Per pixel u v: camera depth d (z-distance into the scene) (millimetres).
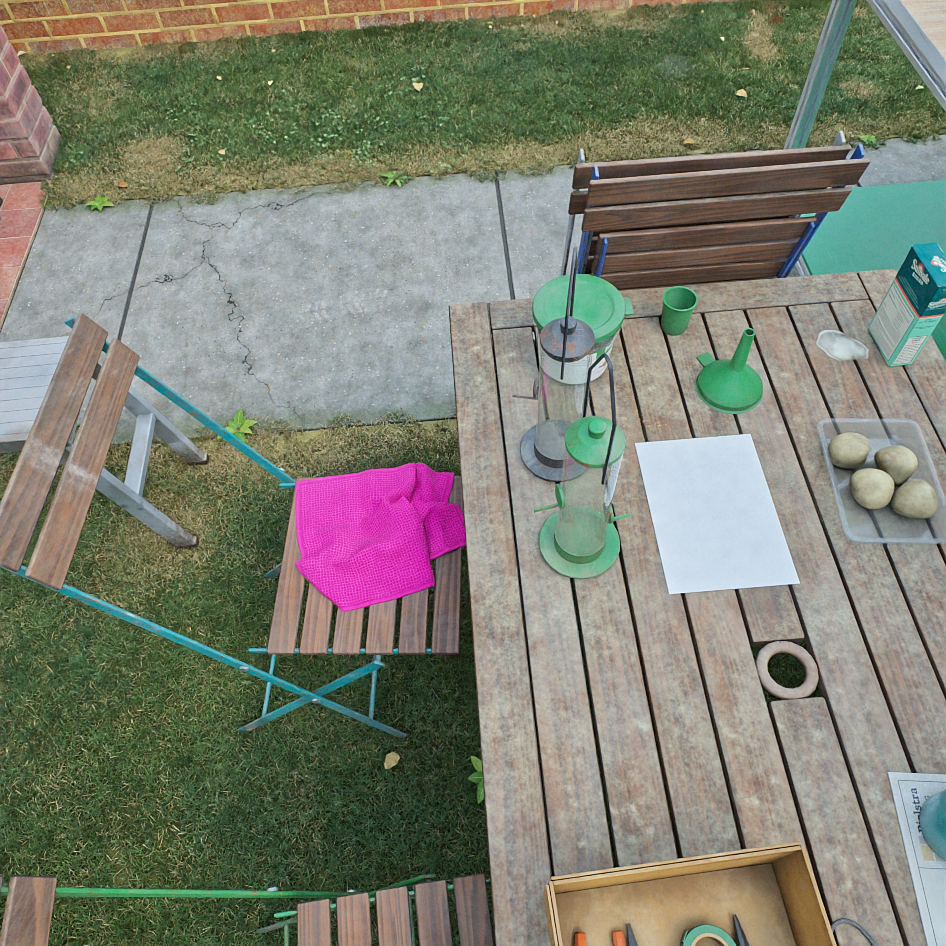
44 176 2796
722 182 1138
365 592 1346
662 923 832
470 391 1252
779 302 1331
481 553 1090
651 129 2819
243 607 1855
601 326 1144
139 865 1540
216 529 1979
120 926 1498
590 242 1300
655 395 1232
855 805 892
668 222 1218
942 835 829
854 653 989
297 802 1601
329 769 1630
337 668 1764
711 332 1301
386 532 1374
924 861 855
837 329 1293
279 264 2515
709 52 3006
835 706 954
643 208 1181
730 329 1303
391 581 1349
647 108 2850
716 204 1185
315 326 2355
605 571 1067
